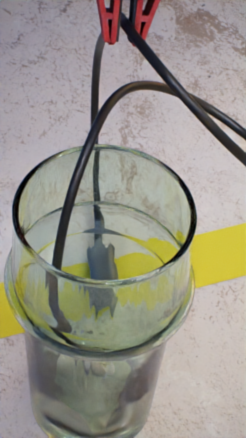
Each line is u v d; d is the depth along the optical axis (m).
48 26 0.721
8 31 0.717
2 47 0.708
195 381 0.577
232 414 0.568
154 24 0.727
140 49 0.459
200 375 0.580
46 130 0.670
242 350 0.589
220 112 0.535
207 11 0.737
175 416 0.565
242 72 0.706
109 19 0.480
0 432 0.555
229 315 0.602
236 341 0.592
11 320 0.593
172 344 0.589
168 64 0.707
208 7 0.739
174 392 0.573
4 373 0.575
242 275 0.617
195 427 0.562
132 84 0.509
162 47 0.715
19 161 0.656
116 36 0.474
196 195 0.648
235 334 0.595
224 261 0.622
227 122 0.535
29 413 0.562
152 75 0.701
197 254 0.623
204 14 0.735
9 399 0.566
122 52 0.711
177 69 0.705
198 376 0.579
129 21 0.471
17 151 0.660
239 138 0.674
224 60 0.712
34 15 0.726
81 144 0.665
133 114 0.681
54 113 0.679
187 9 0.737
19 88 0.689
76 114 0.679
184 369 0.581
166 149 0.667
